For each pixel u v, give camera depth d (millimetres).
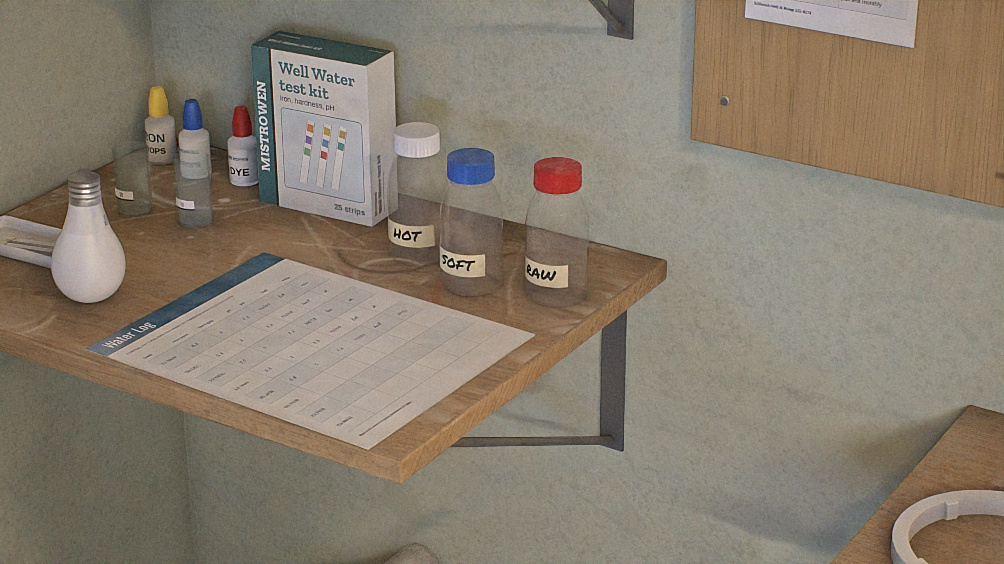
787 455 1779
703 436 1821
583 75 1747
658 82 1710
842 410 1732
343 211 1842
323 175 1837
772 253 1712
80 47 1918
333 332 1646
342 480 2088
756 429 1787
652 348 1815
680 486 1855
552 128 1785
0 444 1948
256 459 2145
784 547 1818
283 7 1898
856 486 1753
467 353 1612
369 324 1658
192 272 1751
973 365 1649
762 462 1796
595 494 1913
